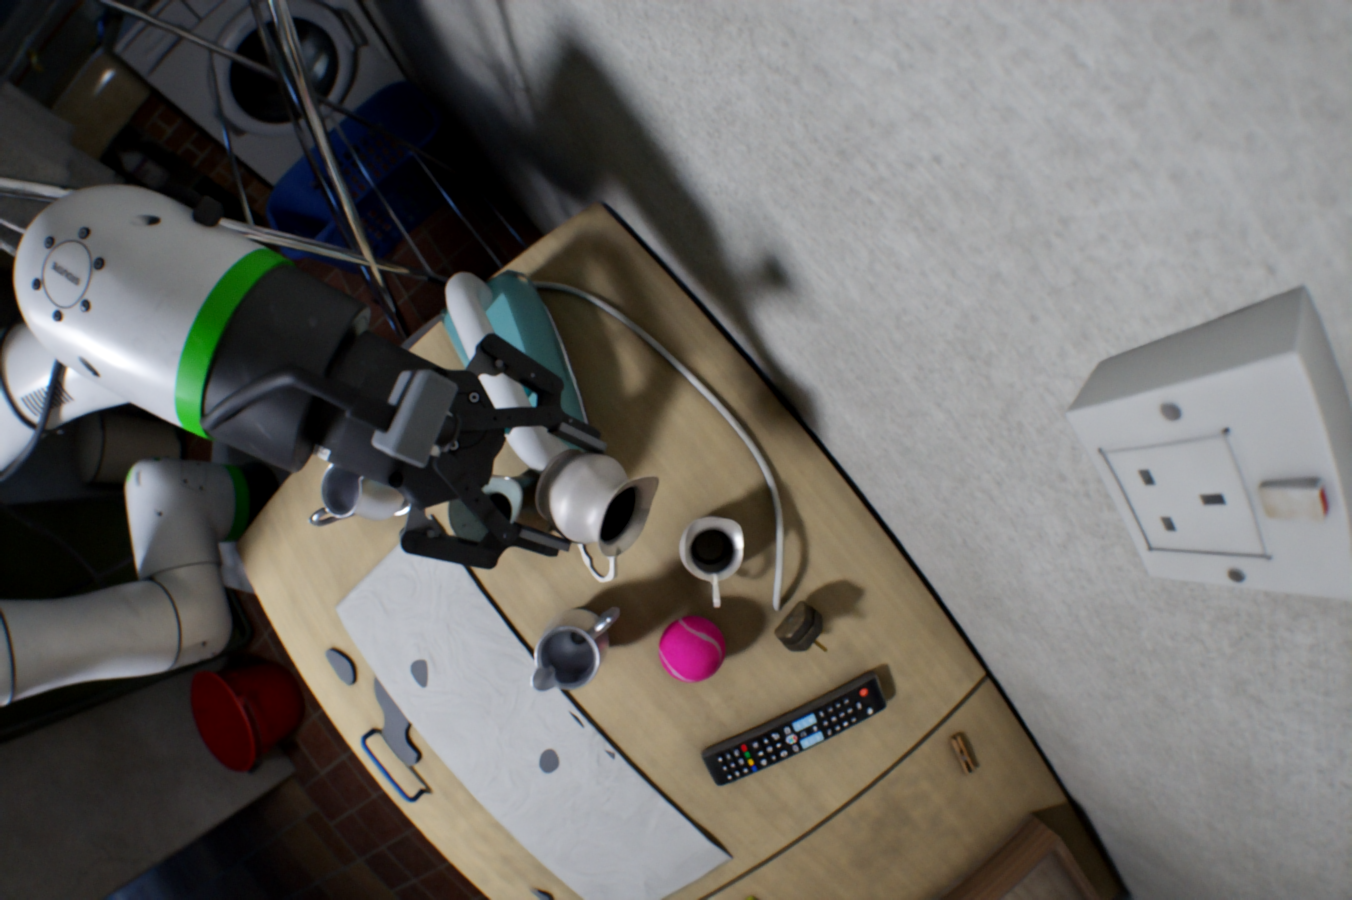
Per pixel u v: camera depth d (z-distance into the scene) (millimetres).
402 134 1060
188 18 414
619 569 457
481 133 817
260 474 584
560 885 412
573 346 482
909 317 224
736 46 170
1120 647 203
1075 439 166
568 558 458
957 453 267
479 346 247
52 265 69
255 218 1156
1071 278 122
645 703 442
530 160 657
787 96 175
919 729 438
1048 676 320
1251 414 61
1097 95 72
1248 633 103
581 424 287
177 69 490
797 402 466
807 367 385
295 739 966
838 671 446
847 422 391
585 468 273
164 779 542
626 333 484
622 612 453
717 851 415
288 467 171
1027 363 169
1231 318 70
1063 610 248
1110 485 123
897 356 259
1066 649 269
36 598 401
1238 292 67
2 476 118
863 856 418
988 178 126
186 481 419
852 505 466
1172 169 67
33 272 63
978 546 315
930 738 436
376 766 395
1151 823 240
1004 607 332
